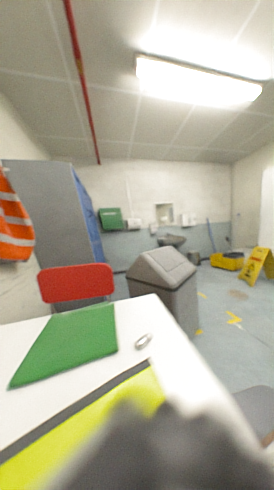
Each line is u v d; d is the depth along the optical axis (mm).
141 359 187
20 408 143
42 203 929
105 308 313
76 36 692
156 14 704
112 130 1450
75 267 640
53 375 175
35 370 176
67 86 997
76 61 786
